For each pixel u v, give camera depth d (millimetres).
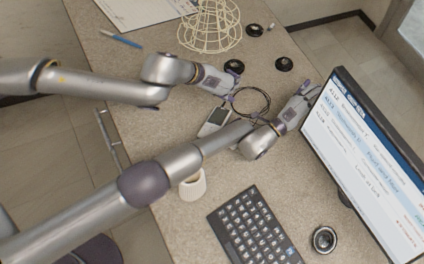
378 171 771
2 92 584
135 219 1442
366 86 2637
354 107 782
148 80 685
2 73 575
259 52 1258
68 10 1042
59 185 1412
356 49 2904
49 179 1412
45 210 1337
